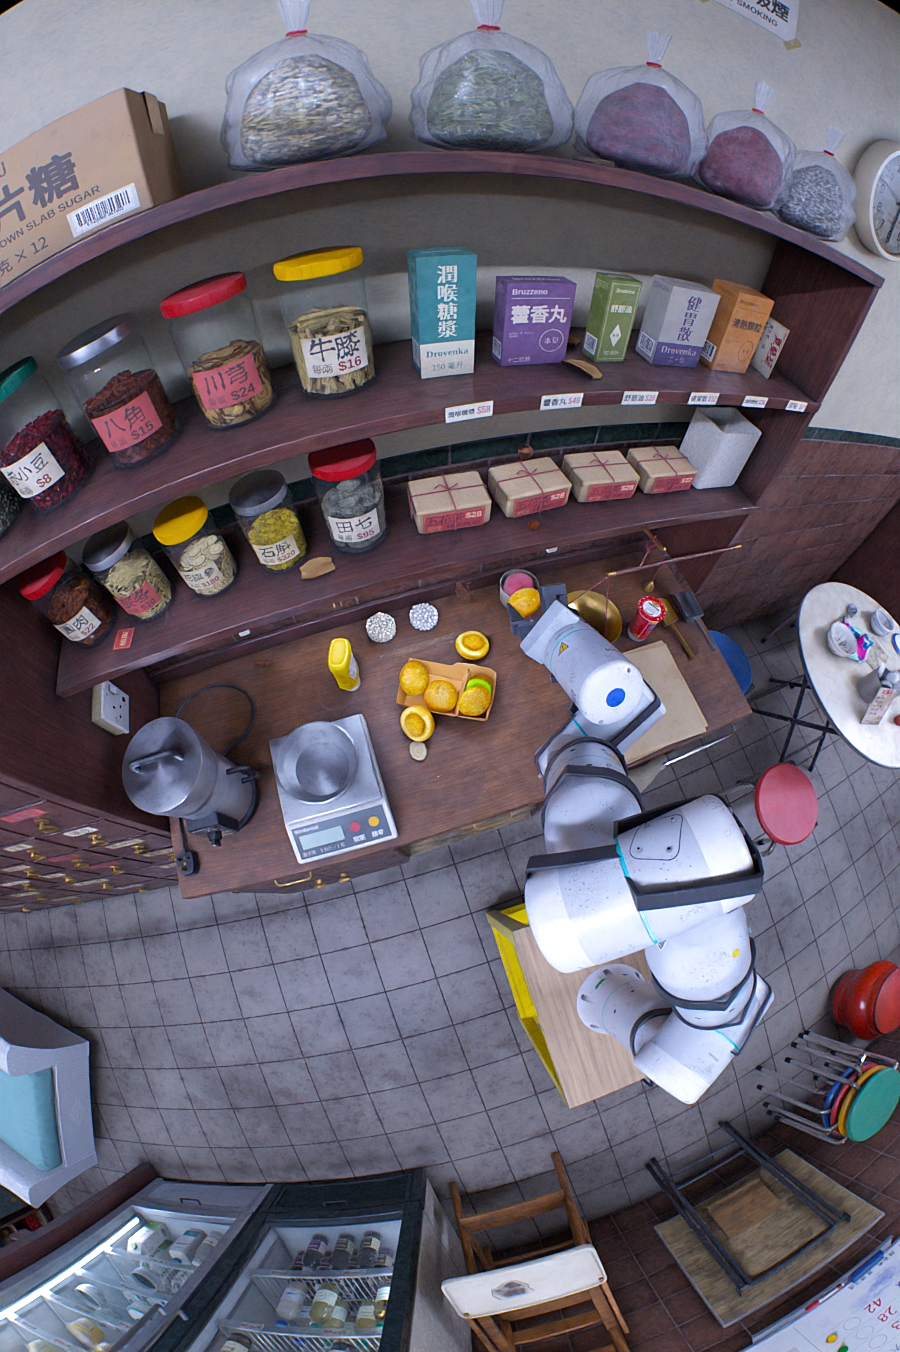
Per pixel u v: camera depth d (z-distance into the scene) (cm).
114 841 84.3
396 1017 142.9
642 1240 75.7
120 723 76.7
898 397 76.8
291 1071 131.4
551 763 58.5
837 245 37.4
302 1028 139.6
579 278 48.7
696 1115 118.2
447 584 109.0
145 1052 128.0
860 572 174.7
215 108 15.6
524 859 168.2
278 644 107.6
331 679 104.2
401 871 166.5
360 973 149.9
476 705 94.0
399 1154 117.1
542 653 71.1
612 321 44.9
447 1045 138.3
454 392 46.0
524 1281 47.7
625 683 58.6
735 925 31.5
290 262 31.4
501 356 47.7
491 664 105.6
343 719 92.9
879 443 97.0
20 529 40.0
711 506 77.7
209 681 104.1
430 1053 136.9
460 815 91.6
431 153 19.1
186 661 100.8
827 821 168.7
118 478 42.0
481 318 53.0
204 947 150.9
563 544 74.2
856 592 133.9
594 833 39.3
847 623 124.9
